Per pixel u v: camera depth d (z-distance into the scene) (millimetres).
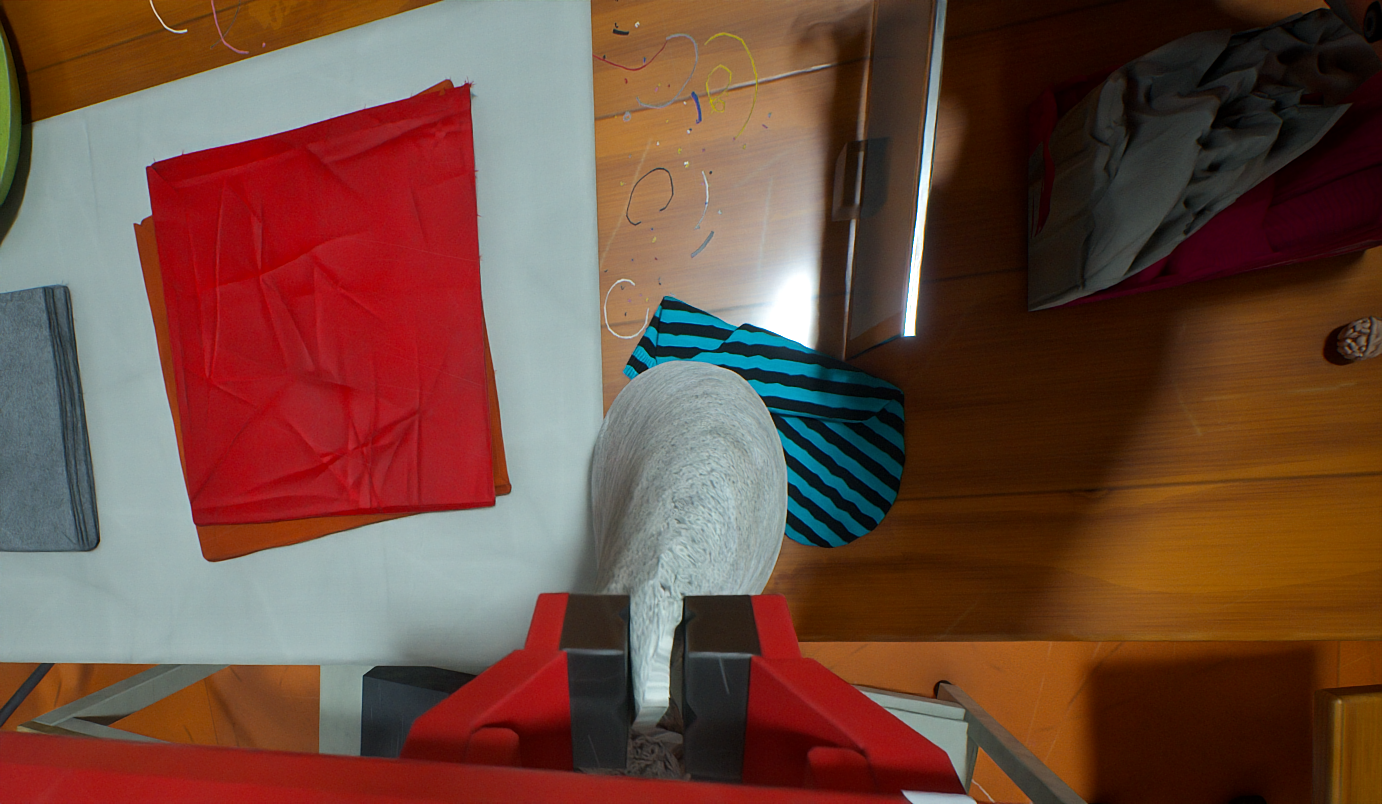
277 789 64
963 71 385
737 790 59
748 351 429
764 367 427
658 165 437
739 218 429
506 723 87
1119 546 402
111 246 561
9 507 610
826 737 77
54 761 72
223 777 67
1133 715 1057
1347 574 375
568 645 95
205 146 523
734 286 437
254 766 68
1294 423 371
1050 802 768
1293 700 998
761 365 428
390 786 63
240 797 64
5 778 71
